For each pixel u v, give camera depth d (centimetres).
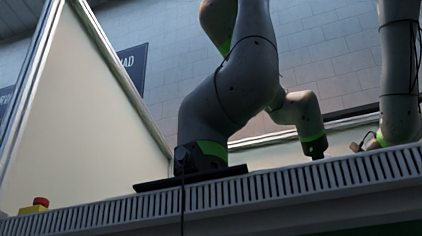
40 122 96.6
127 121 158.1
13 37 530.7
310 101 105.6
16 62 490.6
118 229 56.9
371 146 103.3
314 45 326.2
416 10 86.3
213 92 67.6
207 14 101.0
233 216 53.9
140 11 450.8
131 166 156.1
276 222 51.4
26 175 88.4
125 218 55.6
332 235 71.4
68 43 116.4
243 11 76.1
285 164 192.8
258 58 62.8
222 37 103.4
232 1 95.6
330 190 47.3
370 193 49.3
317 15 344.0
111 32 448.8
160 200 55.2
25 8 495.1
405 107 85.4
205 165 65.1
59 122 105.6
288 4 365.6
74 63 118.6
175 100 350.2
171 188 55.3
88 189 117.2
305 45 329.8
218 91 67.4
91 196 118.6
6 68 491.6
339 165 49.0
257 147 203.8
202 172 57.6
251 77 62.2
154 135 191.2
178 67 373.2
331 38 323.6
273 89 63.3
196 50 377.2
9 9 495.4
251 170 197.5
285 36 344.1
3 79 479.5
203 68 359.8
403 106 85.6
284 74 320.8
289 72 320.0
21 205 85.3
